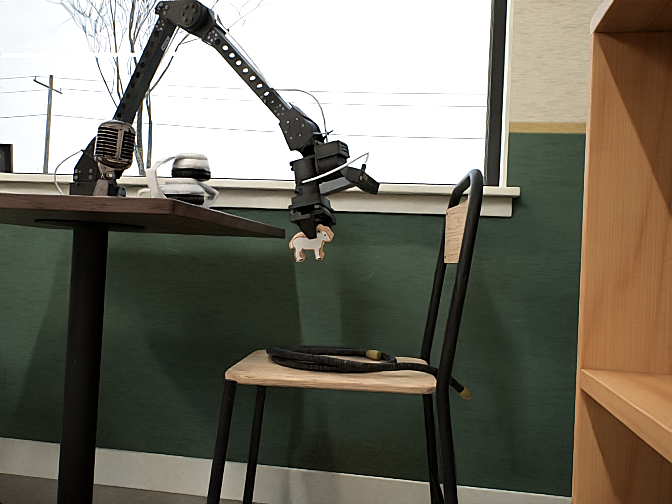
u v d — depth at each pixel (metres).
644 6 0.623
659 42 0.682
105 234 1.310
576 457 0.683
